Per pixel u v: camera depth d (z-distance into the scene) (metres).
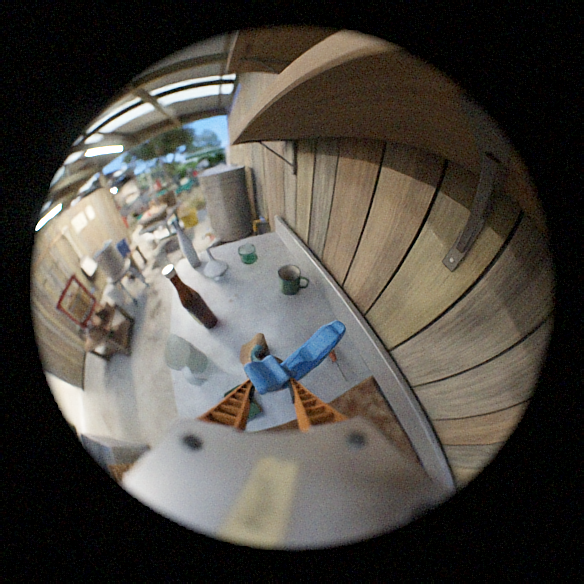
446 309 0.180
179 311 0.496
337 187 0.325
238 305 0.528
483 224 0.074
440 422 0.150
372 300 0.355
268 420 0.294
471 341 0.120
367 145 0.188
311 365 0.152
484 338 0.095
